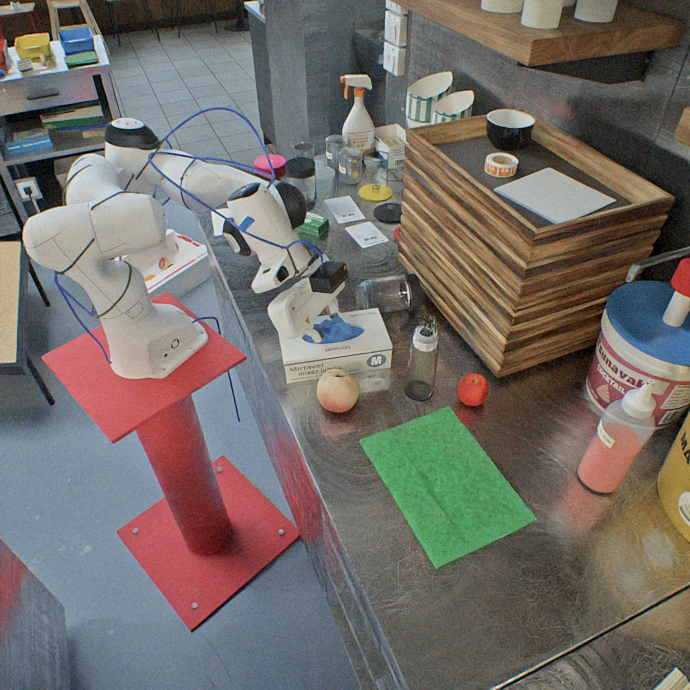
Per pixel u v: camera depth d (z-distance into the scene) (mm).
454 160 1139
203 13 6559
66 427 2185
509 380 1133
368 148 1831
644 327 954
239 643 1604
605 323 999
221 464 2042
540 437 1029
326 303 1114
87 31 2969
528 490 948
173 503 1575
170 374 1219
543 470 977
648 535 884
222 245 1497
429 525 895
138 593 1711
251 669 1553
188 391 1182
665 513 912
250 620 1652
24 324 2108
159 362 1217
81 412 2240
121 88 4988
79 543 1831
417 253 1289
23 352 1992
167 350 1223
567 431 1038
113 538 1844
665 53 969
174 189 1210
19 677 1148
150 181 1268
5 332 2050
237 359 1251
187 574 1743
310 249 1479
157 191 3564
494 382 1129
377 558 864
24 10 5401
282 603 1689
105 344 1290
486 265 1046
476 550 871
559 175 1087
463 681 736
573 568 847
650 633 775
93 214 979
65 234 965
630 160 1110
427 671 746
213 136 4175
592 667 745
